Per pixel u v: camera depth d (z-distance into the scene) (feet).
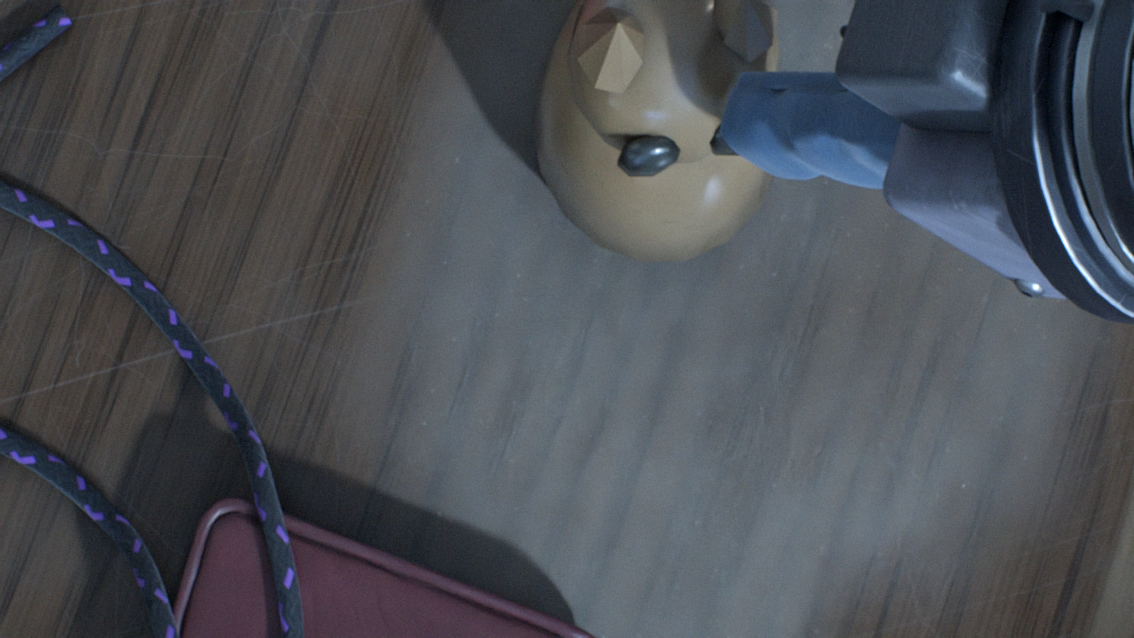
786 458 2.260
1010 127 1.535
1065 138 1.511
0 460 2.253
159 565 2.240
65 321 2.273
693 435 2.262
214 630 2.161
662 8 1.973
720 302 2.281
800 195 2.297
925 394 2.270
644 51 1.970
